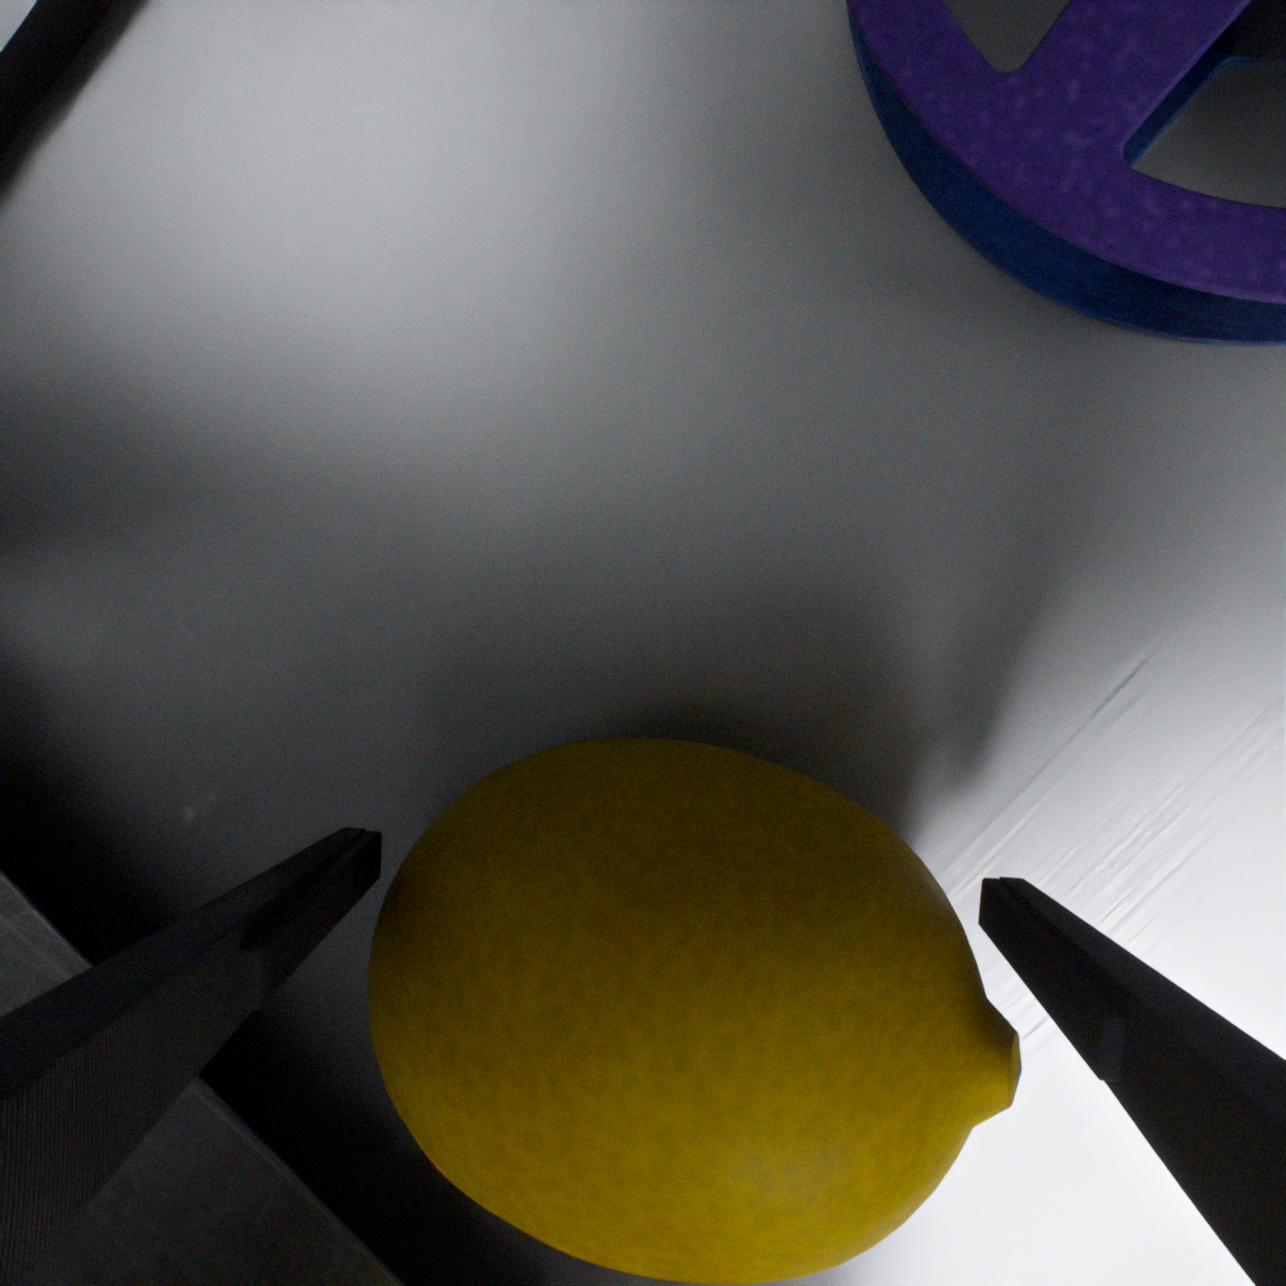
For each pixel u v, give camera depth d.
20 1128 0.053
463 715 0.142
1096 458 0.109
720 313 0.121
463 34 0.126
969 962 0.091
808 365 0.118
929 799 0.121
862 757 0.123
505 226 0.128
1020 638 0.115
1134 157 0.102
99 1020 0.061
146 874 0.168
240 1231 0.131
